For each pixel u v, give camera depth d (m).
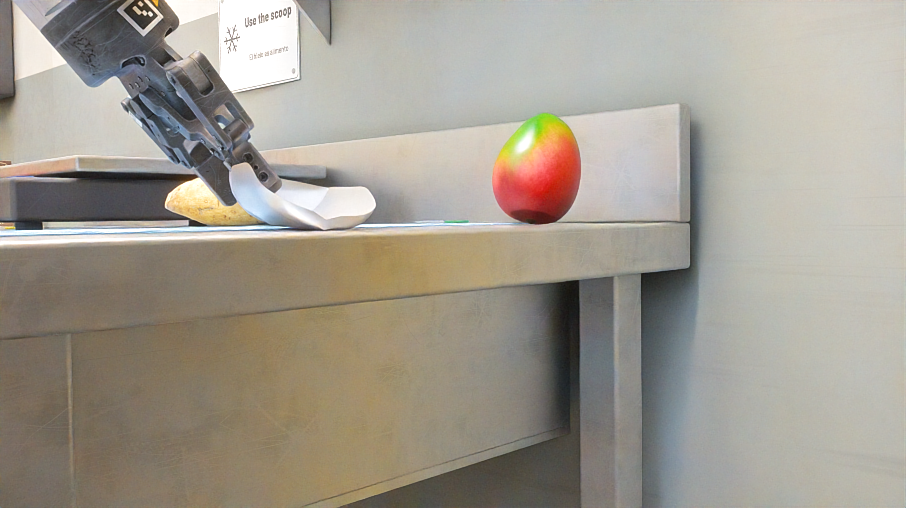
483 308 0.668
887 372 0.645
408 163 0.945
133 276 0.376
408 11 0.995
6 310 0.338
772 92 0.698
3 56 1.847
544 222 0.659
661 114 0.725
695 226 0.751
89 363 0.447
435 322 0.631
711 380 0.745
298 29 1.141
